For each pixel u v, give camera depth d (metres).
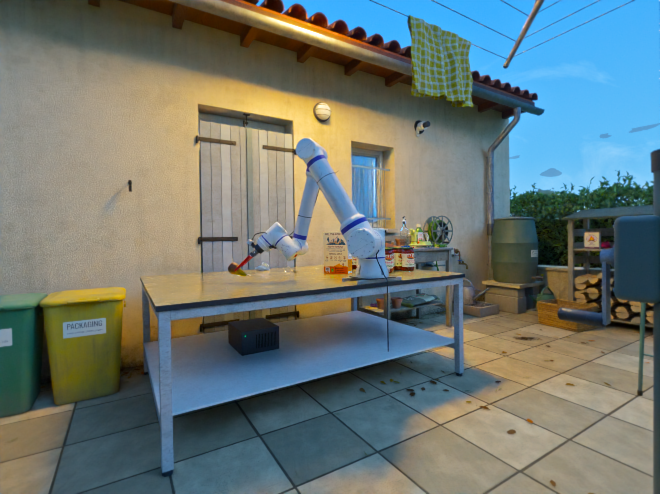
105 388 2.119
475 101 4.565
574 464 1.430
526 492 1.278
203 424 1.784
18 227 2.259
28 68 2.280
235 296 1.560
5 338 1.862
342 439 1.634
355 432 1.695
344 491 1.298
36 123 2.303
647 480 1.330
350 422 1.785
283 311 3.238
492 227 4.718
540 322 3.683
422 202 4.167
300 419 1.821
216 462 1.478
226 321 2.960
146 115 2.640
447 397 2.044
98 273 2.487
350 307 3.630
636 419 1.768
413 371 2.442
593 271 3.912
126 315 2.579
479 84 4.132
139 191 2.618
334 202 1.854
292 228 3.281
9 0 2.228
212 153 2.897
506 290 4.279
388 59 3.234
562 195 4.746
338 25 3.123
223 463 1.471
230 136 2.975
